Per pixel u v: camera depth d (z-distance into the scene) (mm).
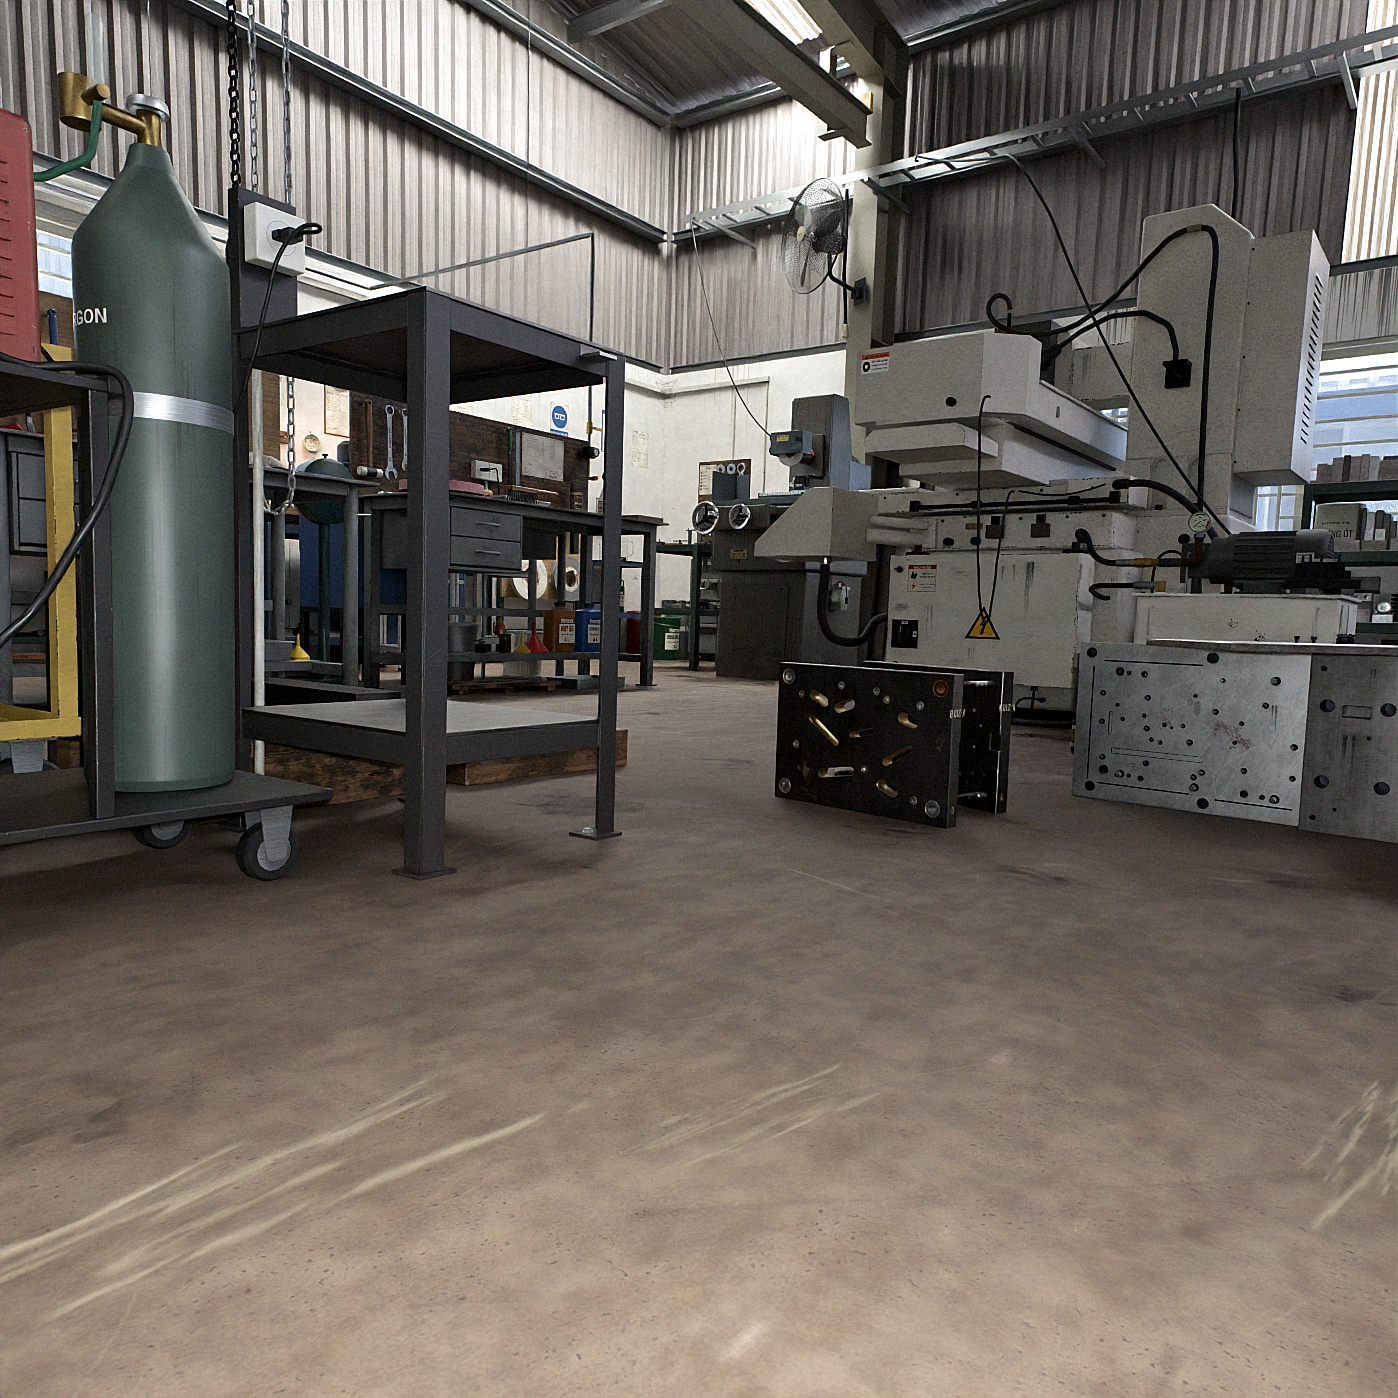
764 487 8684
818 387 8351
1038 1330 577
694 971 1121
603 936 1231
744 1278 610
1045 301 7412
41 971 1074
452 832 1773
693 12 6001
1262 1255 655
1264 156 6616
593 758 2527
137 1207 667
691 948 1197
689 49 8434
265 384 3982
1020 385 3767
